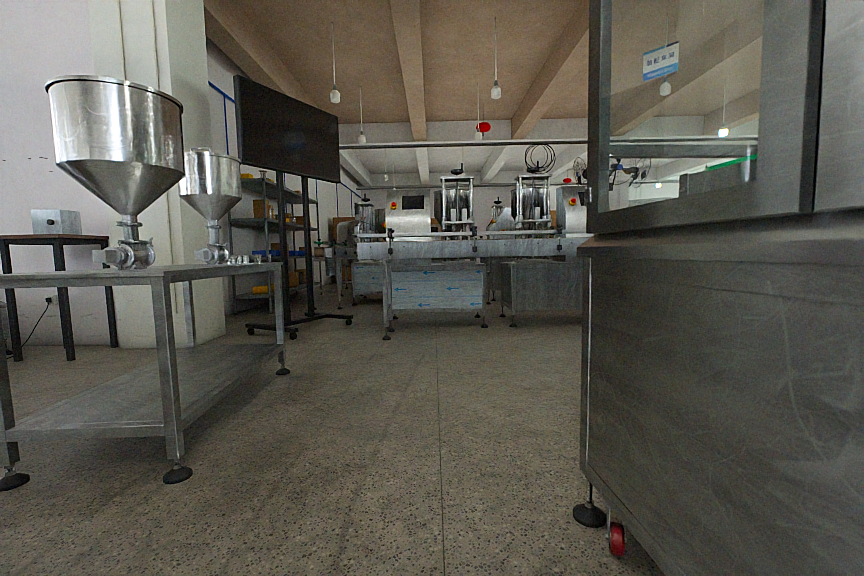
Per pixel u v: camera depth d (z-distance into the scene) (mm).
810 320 472
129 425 1337
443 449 1538
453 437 1636
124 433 1332
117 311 3319
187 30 3362
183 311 3314
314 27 4949
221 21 4112
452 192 4172
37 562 992
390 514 1160
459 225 4301
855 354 424
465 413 1877
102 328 3508
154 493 1283
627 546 1012
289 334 3839
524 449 1524
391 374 2506
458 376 2437
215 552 1021
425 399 2067
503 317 4554
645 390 811
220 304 3819
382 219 5874
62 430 1319
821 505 463
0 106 3327
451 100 7466
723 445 610
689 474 687
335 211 11008
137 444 1625
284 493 1273
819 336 462
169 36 3125
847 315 431
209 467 1438
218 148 4989
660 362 760
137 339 3341
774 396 522
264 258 5136
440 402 2021
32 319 3506
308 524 1123
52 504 1230
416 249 3568
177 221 3241
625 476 894
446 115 8285
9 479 1324
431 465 1424
